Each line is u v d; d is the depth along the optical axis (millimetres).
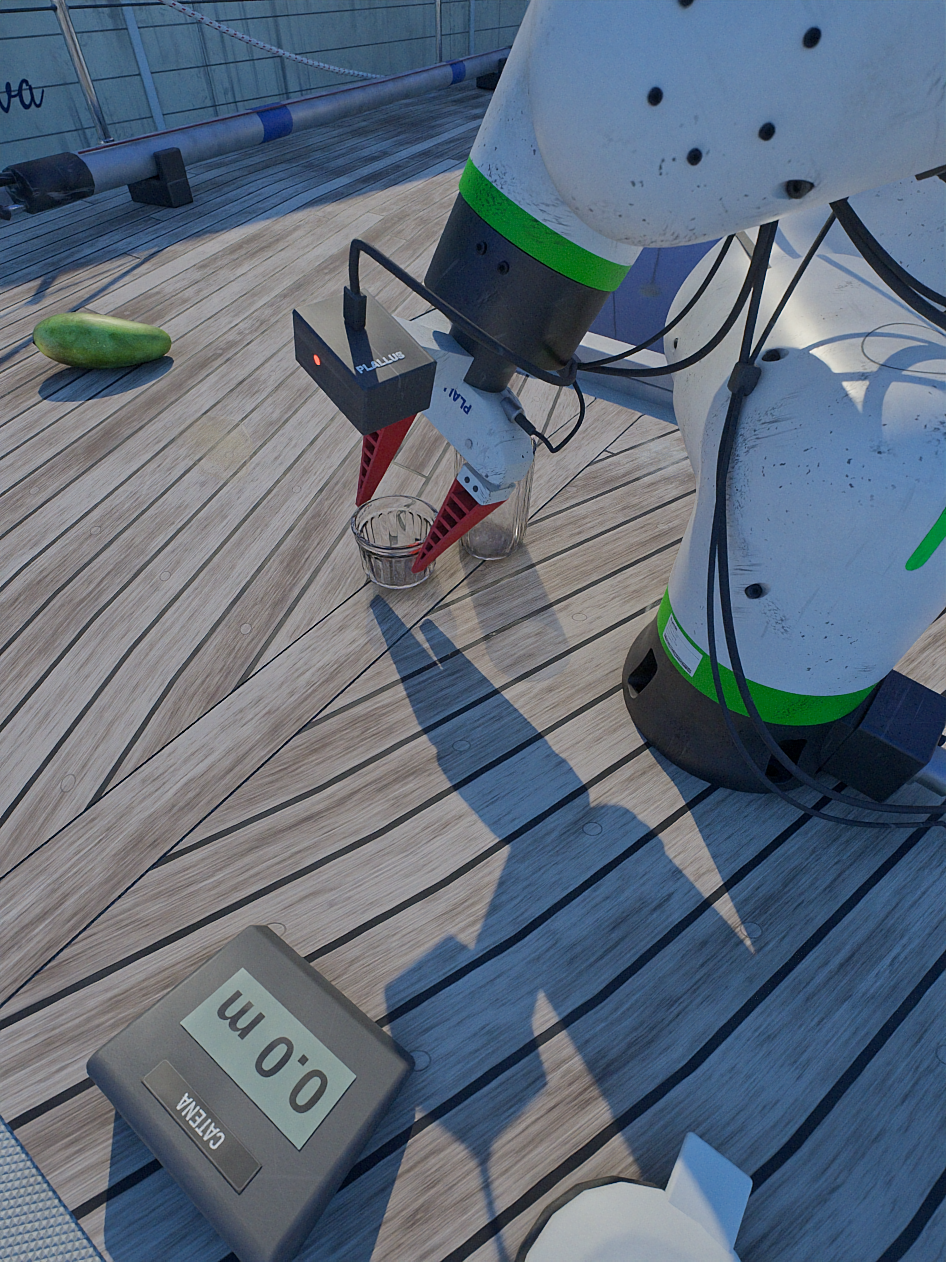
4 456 628
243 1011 285
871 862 371
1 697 429
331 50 2978
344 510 587
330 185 1399
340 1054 280
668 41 157
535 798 392
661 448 682
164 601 498
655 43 157
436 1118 282
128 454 638
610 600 516
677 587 365
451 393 391
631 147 173
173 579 515
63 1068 290
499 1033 305
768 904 352
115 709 426
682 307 409
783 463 268
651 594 523
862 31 153
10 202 1169
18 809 375
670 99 164
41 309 879
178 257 1044
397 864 360
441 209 1298
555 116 177
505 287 320
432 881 354
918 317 282
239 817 376
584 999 317
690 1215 243
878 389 247
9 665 449
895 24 152
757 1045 306
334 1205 261
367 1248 253
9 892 342
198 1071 261
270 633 478
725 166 177
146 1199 261
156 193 1226
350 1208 261
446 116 2058
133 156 1153
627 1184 250
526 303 324
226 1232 224
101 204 1237
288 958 312
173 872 353
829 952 336
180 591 506
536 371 303
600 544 566
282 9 2716
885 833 384
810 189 189
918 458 235
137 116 2454
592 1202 245
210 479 613
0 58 2065
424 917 341
